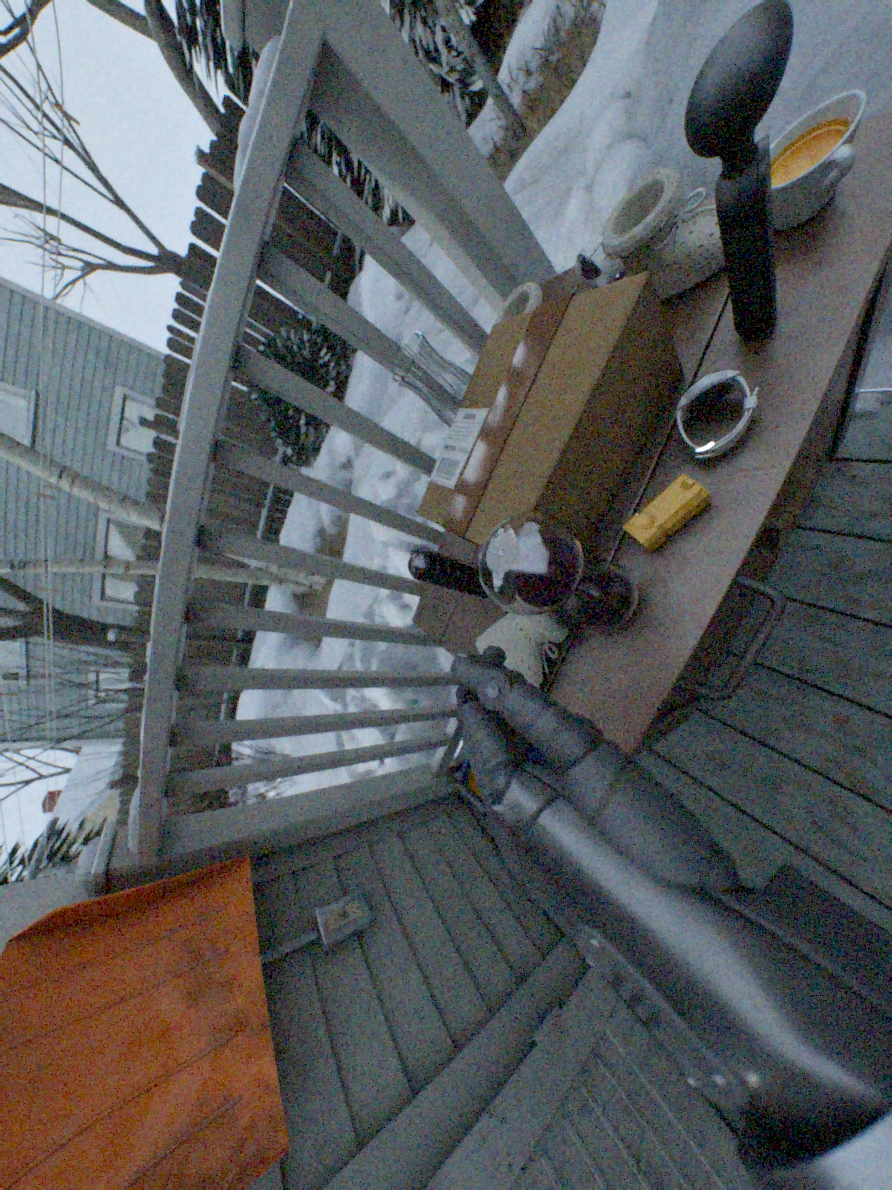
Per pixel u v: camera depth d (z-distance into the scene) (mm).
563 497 283
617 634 312
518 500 282
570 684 344
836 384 293
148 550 3129
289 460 3575
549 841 84
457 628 510
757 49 114
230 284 299
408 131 326
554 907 88
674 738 641
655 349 252
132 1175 256
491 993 591
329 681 623
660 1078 477
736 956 53
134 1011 366
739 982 50
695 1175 375
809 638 502
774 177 214
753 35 113
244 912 504
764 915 57
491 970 631
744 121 131
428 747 927
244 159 278
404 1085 424
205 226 2407
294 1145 336
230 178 2286
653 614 289
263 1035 371
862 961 52
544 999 587
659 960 60
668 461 295
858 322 198
